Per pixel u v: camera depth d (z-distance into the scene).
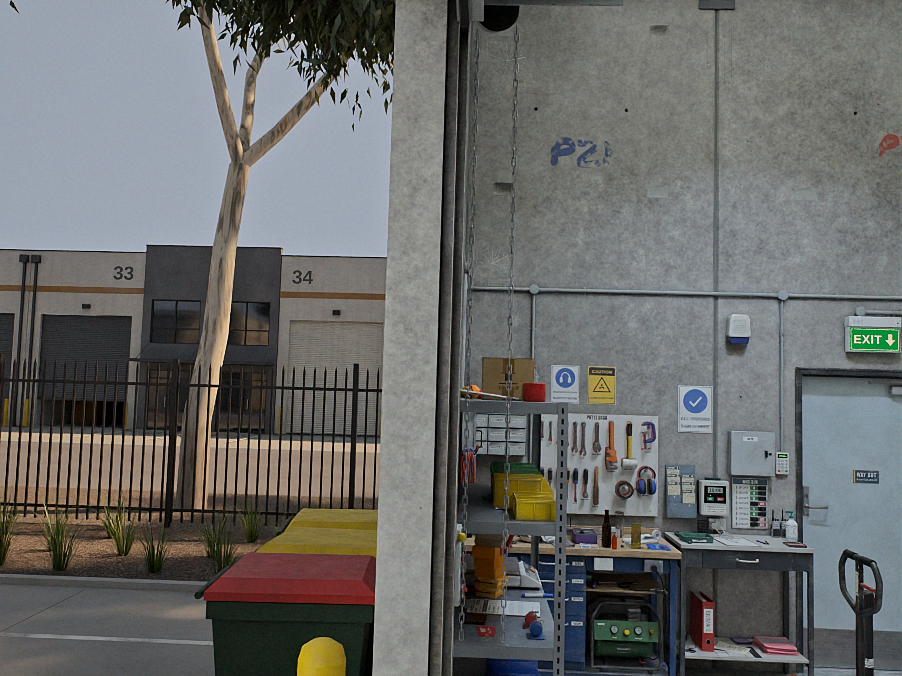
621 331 5.556
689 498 5.401
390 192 2.207
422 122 2.219
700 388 5.500
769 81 5.646
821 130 5.604
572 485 5.454
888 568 5.458
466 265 4.691
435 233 2.194
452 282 2.177
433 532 2.229
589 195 5.637
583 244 5.612
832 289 5.518
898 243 5.523
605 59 5.706
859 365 5.472
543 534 2.760
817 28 5.660
